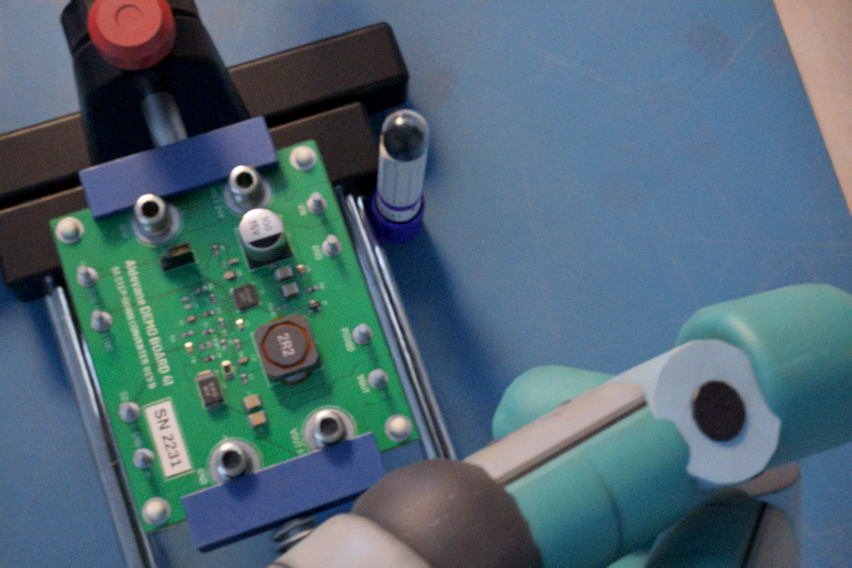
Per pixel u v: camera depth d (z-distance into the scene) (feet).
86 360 1.363
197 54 1.081
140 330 1.066
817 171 1.548
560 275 1.493
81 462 1.403
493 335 1.471
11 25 1.517
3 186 1.383
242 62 1.527
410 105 1.530
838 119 1.573
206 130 1.213
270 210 1.099
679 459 0.612
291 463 1.033
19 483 1.393
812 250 1.523
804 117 1.563
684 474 0.614
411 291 1.476
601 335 1.480
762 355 0.641
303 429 1.057
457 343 1.465
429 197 1.504
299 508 1.025
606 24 1.573
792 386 0.641
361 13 1.553
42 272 1.357
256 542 1.397
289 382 1.065
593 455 0.599
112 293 1.072
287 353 1.051
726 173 1.538
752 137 1.552
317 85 1.436
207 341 1.068
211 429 1.051
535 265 1.494
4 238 1.362
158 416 1.050
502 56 1.553
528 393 0.831
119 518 1.326
